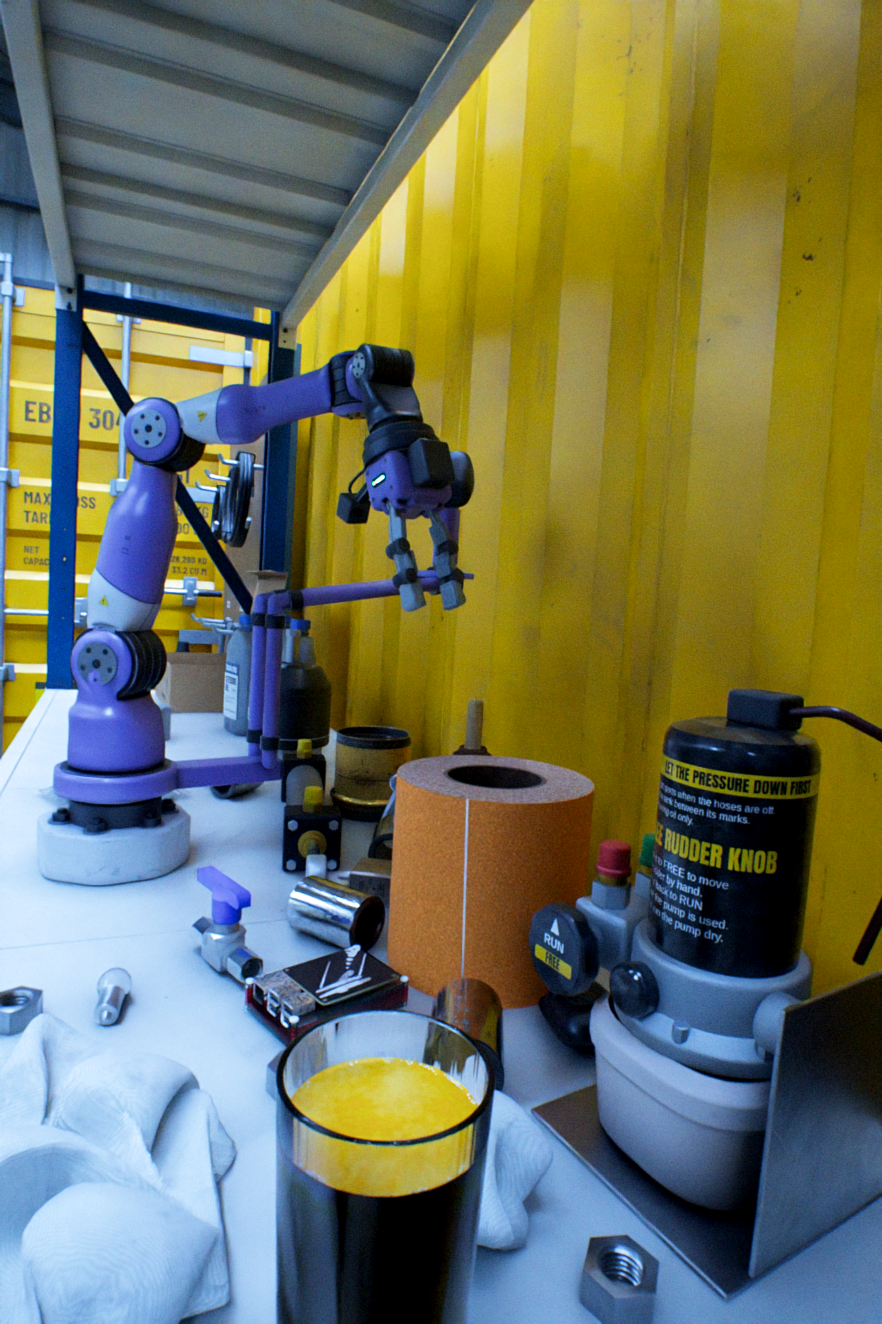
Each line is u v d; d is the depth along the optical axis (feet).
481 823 1.752
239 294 6.586
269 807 3.328
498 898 1.761
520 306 3.824
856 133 2.039
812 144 2.186
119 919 2.134
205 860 2.639
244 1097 1.417
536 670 3.365
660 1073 1.196
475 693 4.099
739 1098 1.134
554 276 3.298
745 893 1.185
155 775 2.468
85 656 2.415
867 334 1.913
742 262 2.361
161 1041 1.575
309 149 4.324
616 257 3.076
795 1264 1.104
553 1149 1.326
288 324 6.711
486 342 4.004
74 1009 1.671
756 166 2.326
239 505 7.412
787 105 2.264
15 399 10.310
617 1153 1.310
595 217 3.133
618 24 3.045
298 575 8.152
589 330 3.164
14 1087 1.289
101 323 10.556
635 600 2.733
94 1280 0.844
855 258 2.009
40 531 10.567
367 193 4.439
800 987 1.200
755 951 1.190
